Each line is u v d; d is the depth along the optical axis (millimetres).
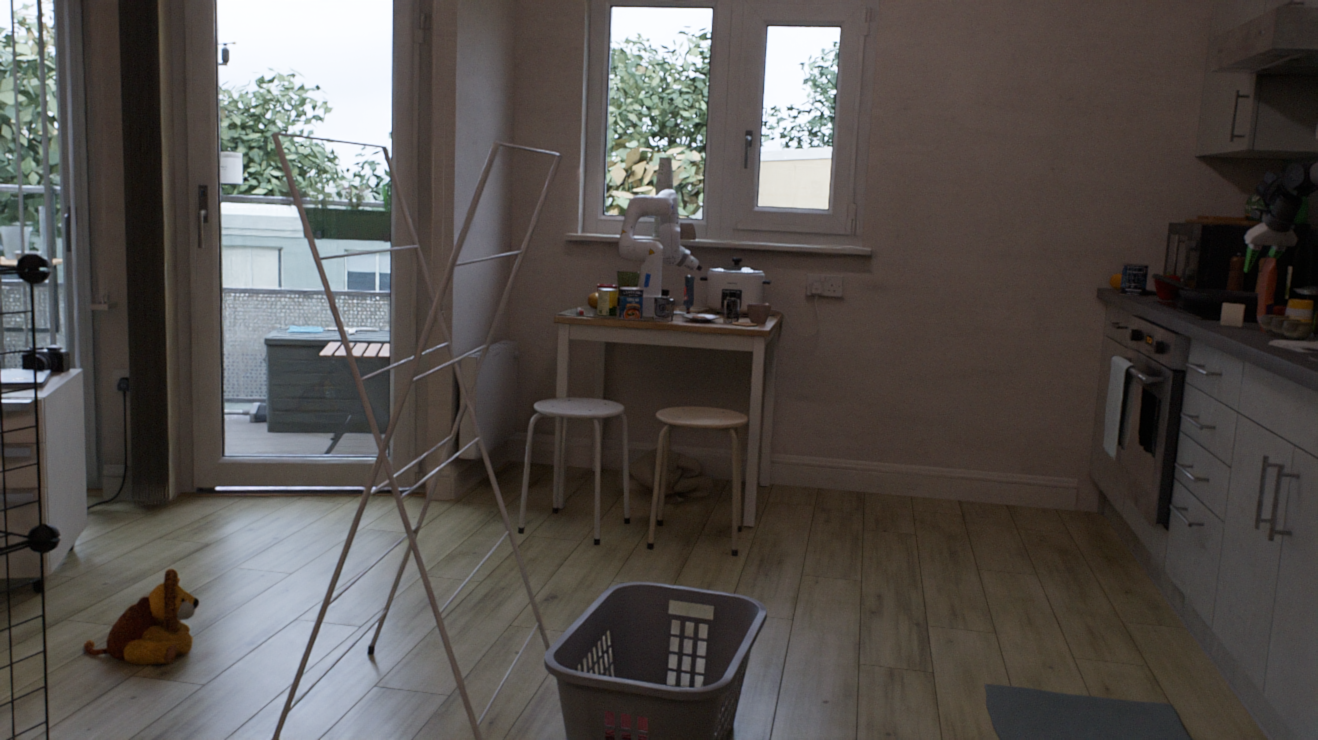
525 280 5025
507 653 3029
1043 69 4520
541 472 4956
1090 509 4724
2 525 3198
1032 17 4501
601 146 4974
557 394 4333
